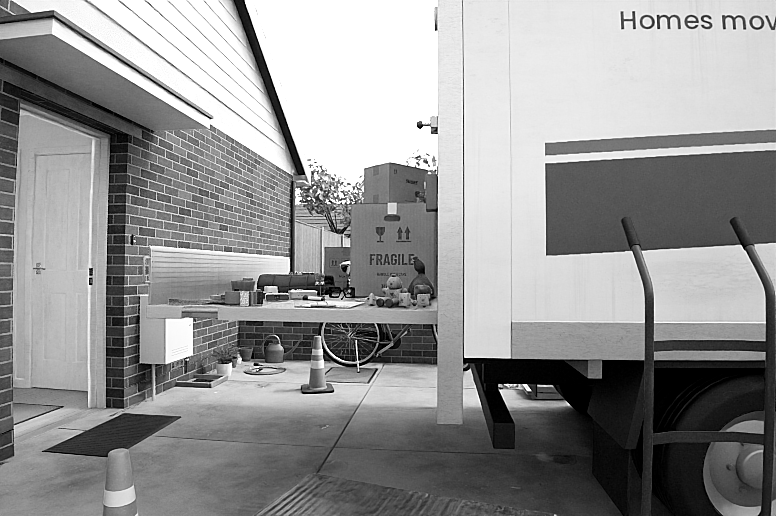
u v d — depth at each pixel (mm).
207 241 4690
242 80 5438
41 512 1887
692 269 1565
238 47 5307
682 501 1593
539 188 1624
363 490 844
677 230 1572
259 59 5849
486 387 2233
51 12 2115
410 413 3421
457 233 1652
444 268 1654
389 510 773
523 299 1621
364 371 4817
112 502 1393
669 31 1590
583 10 1622
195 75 4373
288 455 2615
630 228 1433
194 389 4018
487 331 1630
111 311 3429
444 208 1659
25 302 3899
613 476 1745
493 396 2152
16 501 1964
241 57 5405
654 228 1580
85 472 2302
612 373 1852
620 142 1598
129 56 3433
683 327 1558
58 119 2983
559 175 1617
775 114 1547
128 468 1435
